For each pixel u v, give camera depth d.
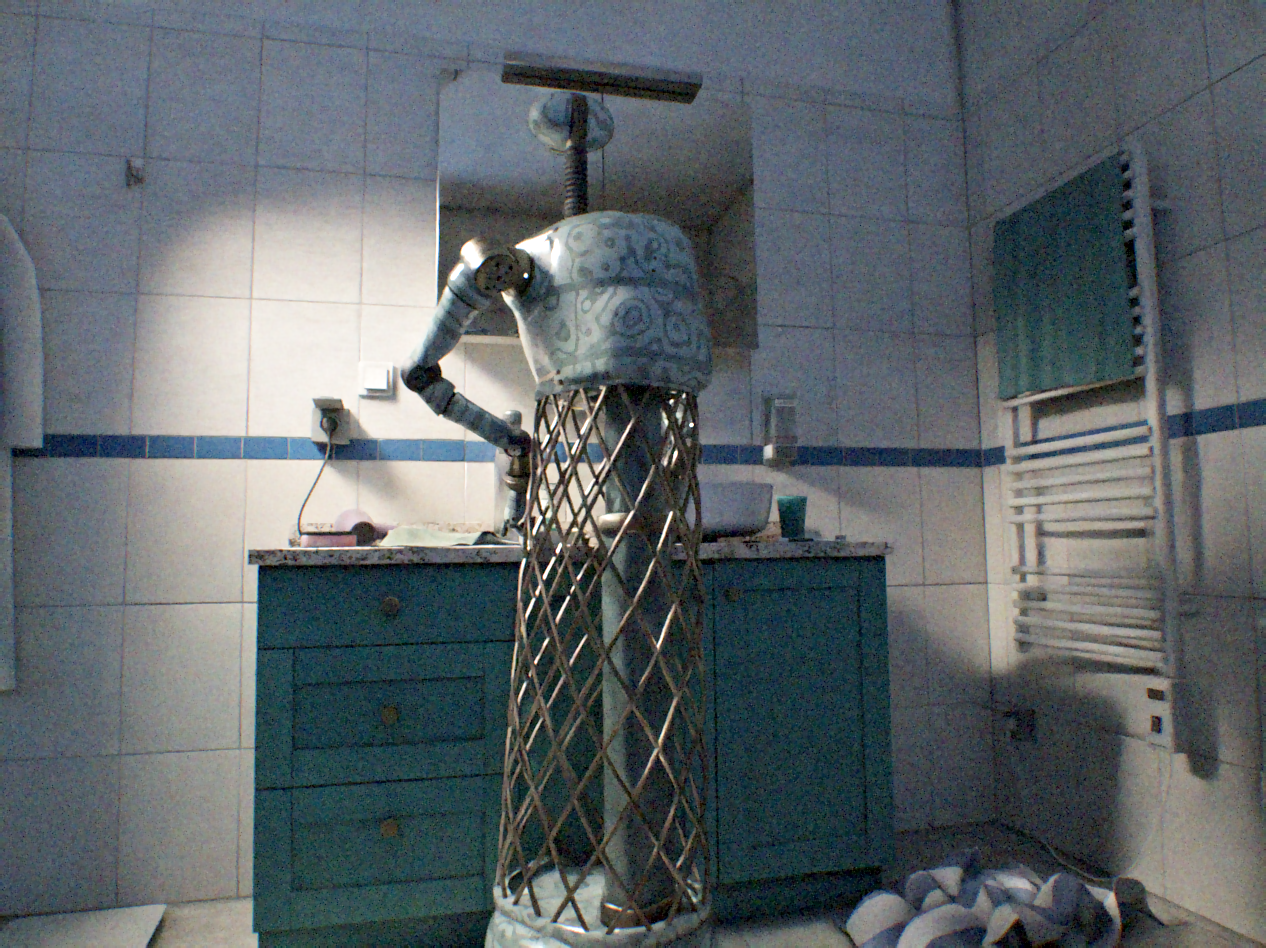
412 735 1.622
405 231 2.155
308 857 1.558
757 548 1.783
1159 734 1.745
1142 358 1.927
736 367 2.338
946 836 2.287
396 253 2.145
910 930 1.567
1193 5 1.788
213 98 2.070
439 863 1.612
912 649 2.390
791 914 1.819
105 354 1.962
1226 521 1.715
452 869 1.617
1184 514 1.814
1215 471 1.741
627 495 1.353
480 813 1.639
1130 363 1.824
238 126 2.079
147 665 1.926
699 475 2.285
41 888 1.834
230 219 2.056
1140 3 1.927
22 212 1.947
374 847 1.587
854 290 2.447
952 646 2.421
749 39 2.445
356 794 1.582
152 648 1.932
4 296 1.855
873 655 1.858
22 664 1.865
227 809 1.939
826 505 2.366
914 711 2.375
